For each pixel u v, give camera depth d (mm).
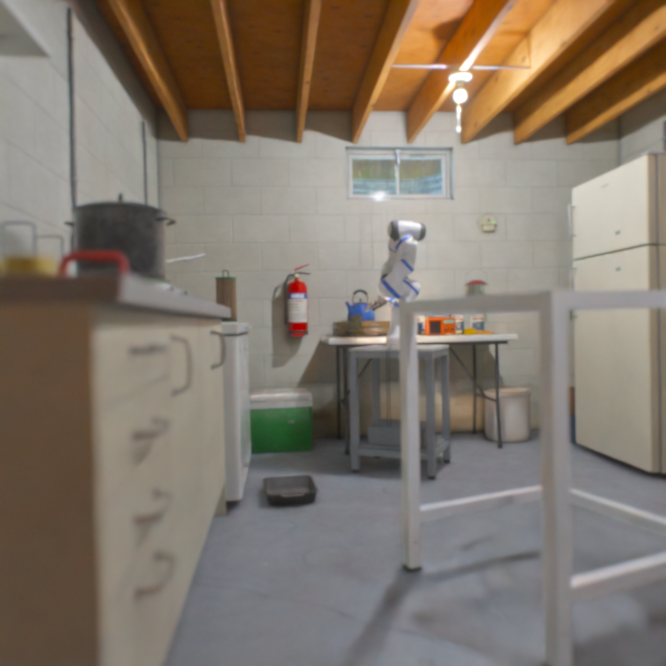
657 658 1433
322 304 4278
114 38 3103
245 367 3197
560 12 2810
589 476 3088
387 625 1615
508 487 2917
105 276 794
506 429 3976
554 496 1360
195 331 1759
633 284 3089
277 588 1855
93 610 797
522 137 4234
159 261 1939
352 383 3246
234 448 2652
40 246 2071
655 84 3372
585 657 1443
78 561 795
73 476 793
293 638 1558
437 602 1741
